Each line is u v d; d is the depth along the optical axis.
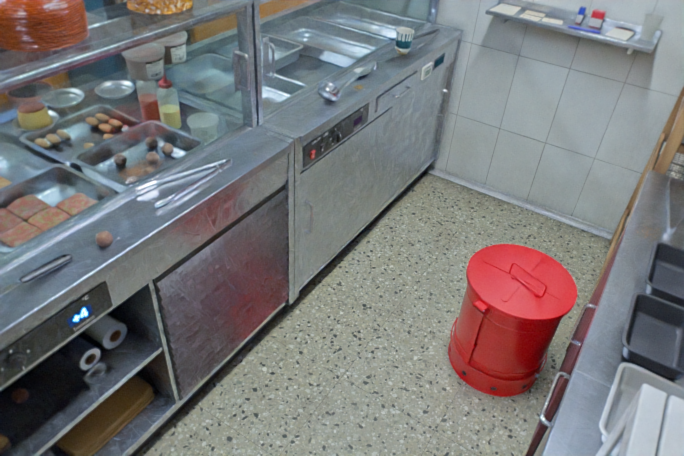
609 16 2.393
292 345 2.215
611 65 2.488
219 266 1.727
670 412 0.693
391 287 2.511
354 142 2.201
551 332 1.910
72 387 1.530
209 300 1.734
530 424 1.996
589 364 1.086
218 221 1.616
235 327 1.959
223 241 1.679
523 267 1.984
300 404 2.005
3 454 1.369
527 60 2.679
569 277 1.964
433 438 1.930
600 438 0.959
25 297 1.189
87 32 1.271
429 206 3.028
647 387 0.724
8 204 1.500
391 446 1.897
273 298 2.105
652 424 0.680
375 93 2.162
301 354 2.183
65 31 1.198
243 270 1.844
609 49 2.459
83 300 1.277
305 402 2.013
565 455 0.930
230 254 1.741
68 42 1.215
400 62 2.369
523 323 1.836
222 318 1.854
